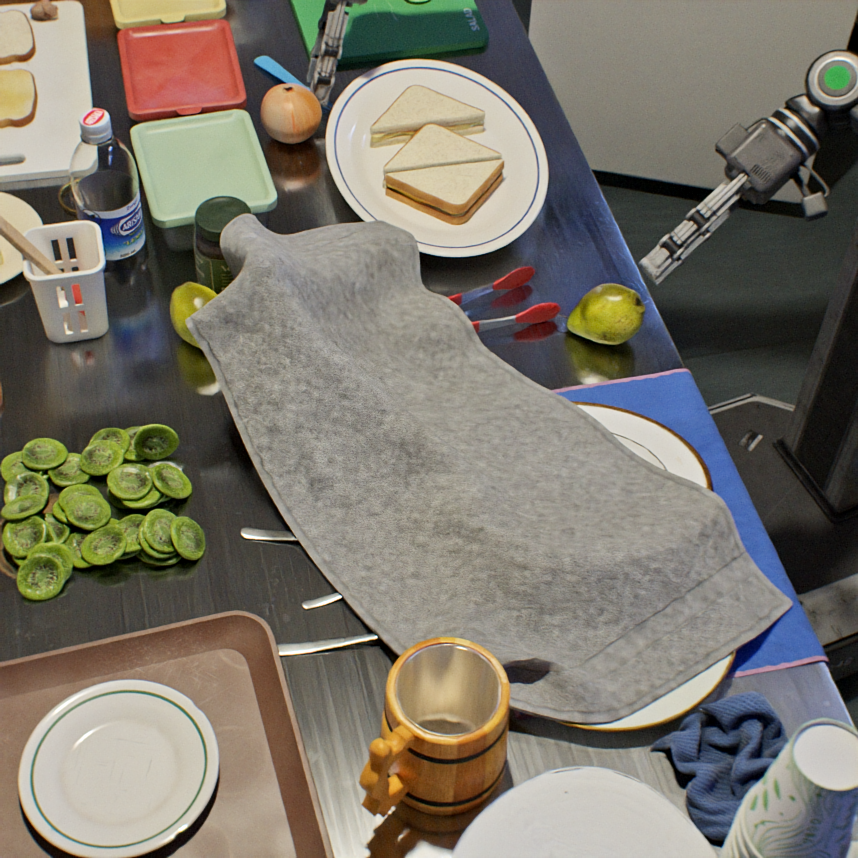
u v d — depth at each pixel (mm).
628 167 3175
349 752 1357
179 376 1645
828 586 2281
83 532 1488
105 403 1616
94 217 1645
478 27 2074
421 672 1309
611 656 1416
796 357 2952
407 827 1312
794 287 3082
